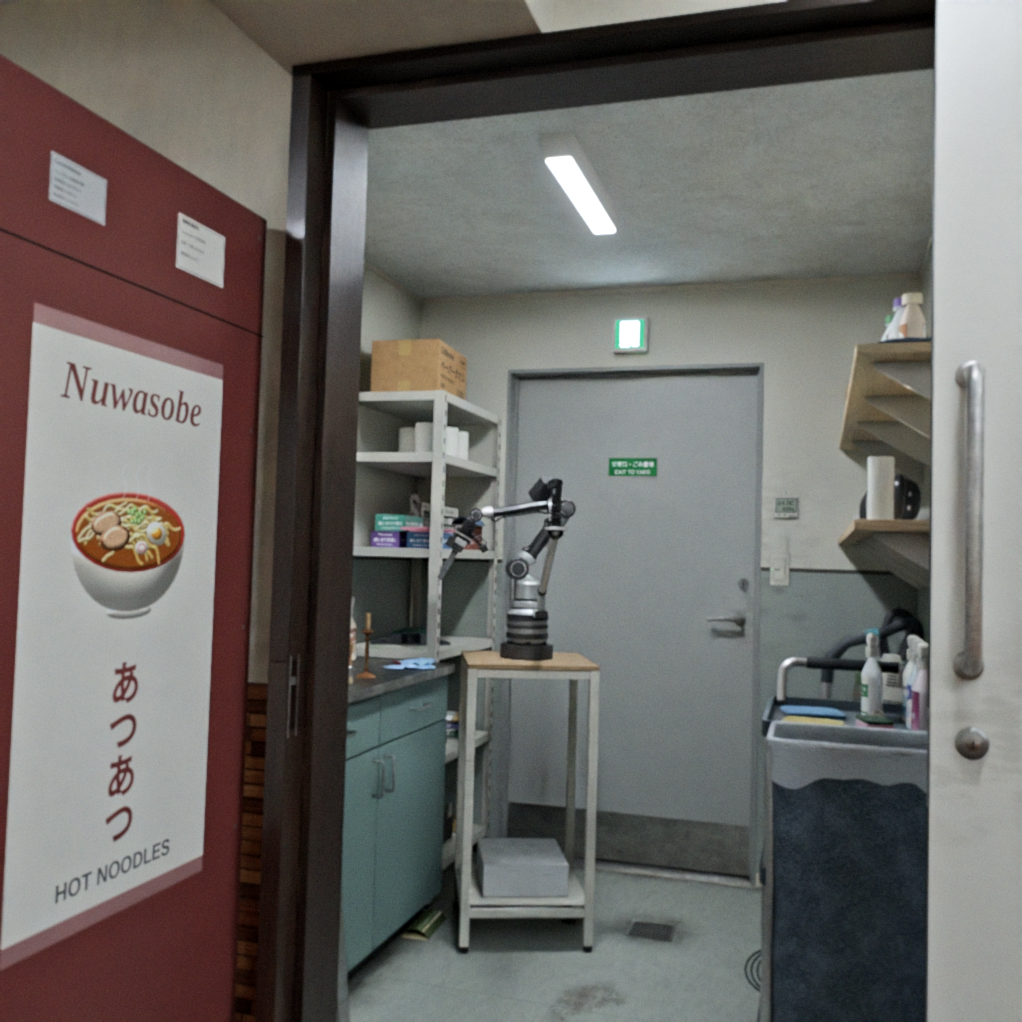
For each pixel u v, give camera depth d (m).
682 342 4.012
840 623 3.779
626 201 3.099
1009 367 1.318
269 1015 1.580
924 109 2.417
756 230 3.334
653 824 4.031
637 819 4.051
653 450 4.111
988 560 1.313
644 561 4.098
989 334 1.327
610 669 4.116
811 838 2.072
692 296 4.010
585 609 4.161
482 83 1.628
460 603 4.232
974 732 1.301
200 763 1.539
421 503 4.293
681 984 2.920
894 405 2.553
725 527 4.009
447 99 1.689
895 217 3.171
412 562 4.263
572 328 4.150
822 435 3.834
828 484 3.818
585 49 1.541
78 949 1.290
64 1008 1.267
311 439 1.667
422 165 2.858
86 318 1.288
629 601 4.108
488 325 4.261
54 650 1.241
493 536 4.189
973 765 1.305
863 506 3.215
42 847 1.227
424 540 3.618
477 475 4.144
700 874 3.931
